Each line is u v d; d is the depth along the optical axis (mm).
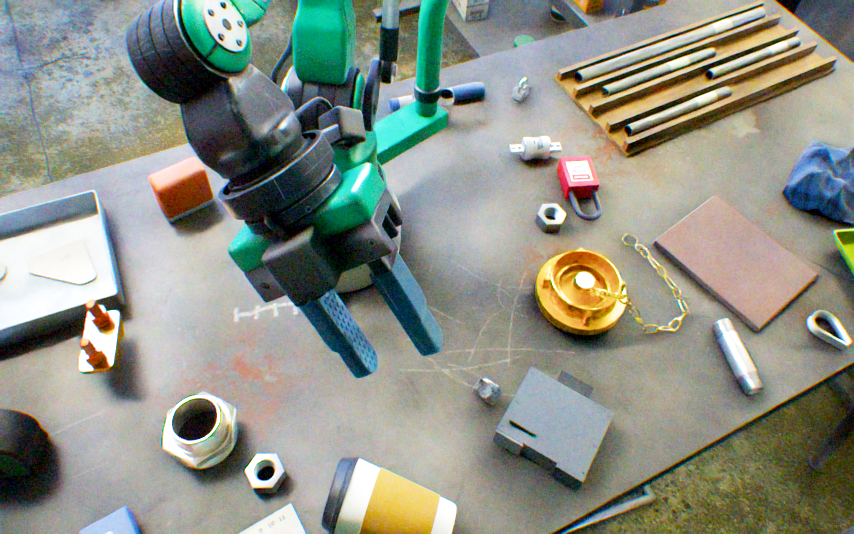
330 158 321
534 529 616
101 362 647
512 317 745
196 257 764
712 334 748
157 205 804
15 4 2262
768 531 1417
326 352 706
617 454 662
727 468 1490
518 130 915
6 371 672
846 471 1503
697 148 916
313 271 314
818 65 1005
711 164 900
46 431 640
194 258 764
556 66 998
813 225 849
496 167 873
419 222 813
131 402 662
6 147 1897
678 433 679
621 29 1060
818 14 1685
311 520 609
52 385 667
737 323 758
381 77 632
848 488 1481
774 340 748
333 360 701
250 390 677
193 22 278
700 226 825
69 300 719
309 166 308
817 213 861
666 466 658
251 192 303
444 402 682
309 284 318
